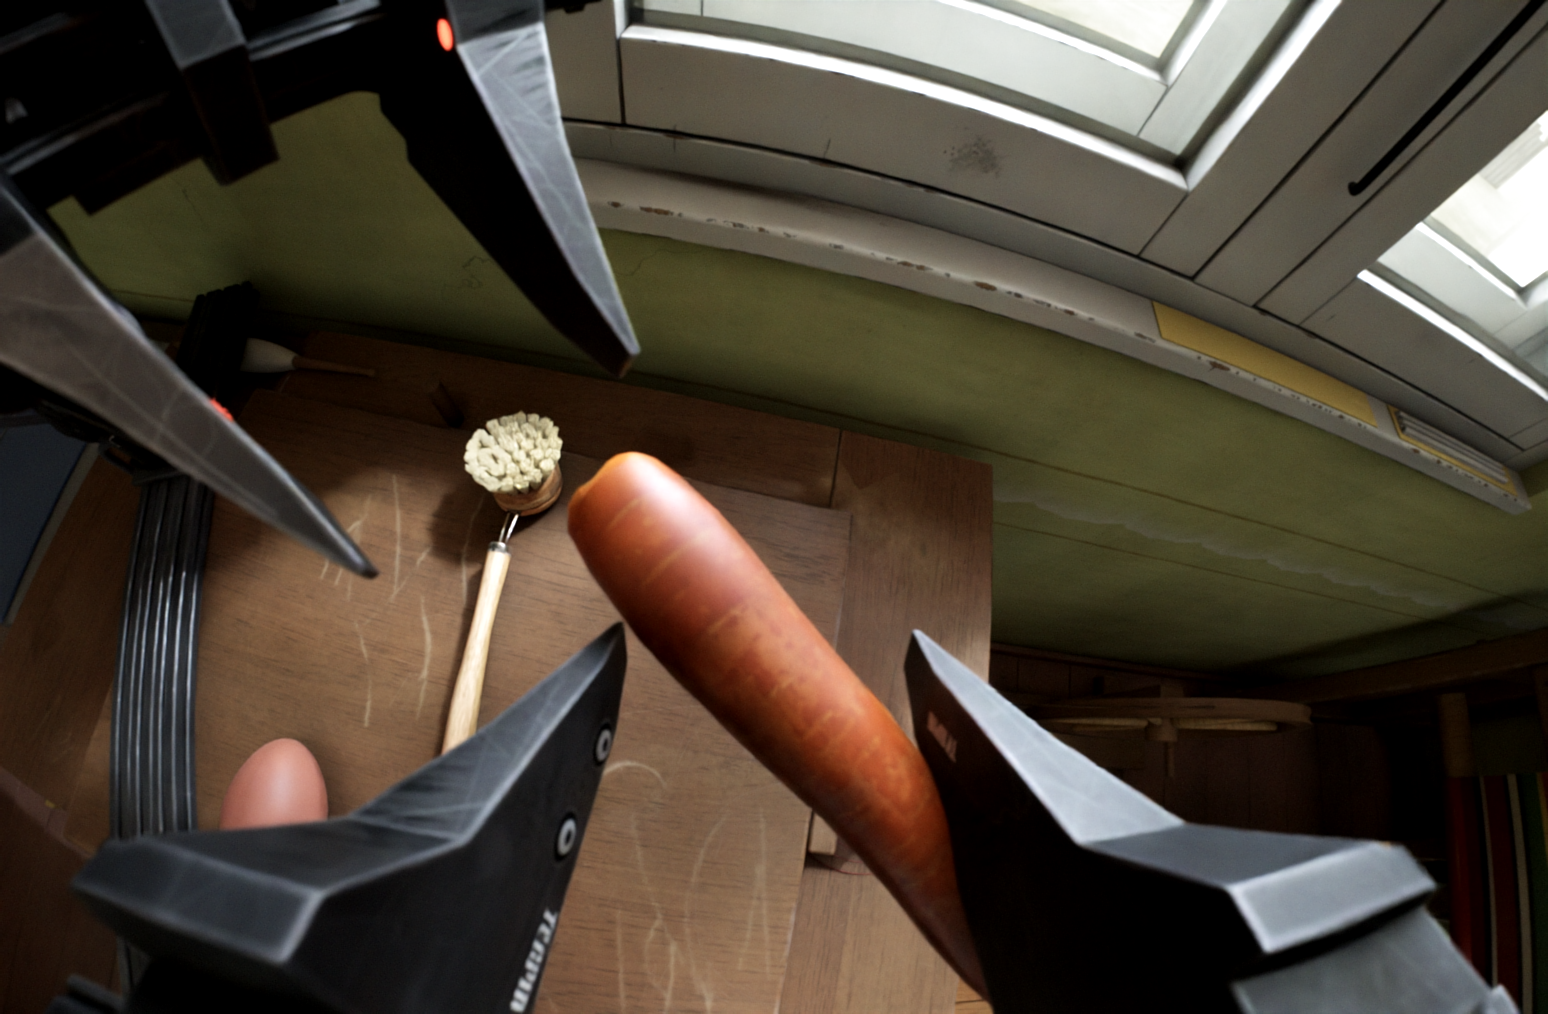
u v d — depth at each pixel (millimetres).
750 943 272
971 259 313
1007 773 70
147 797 225
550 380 426
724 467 414
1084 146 253
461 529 349
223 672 282
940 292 317
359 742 284
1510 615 586
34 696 267
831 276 339
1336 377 339
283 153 281
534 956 65
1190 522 533
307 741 277
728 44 245
